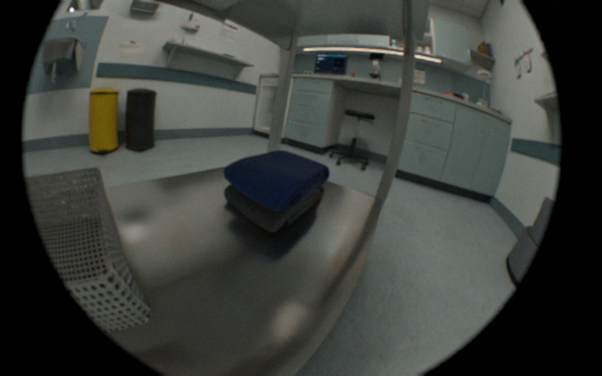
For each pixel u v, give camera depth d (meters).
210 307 0.108
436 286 0.248
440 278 0.274
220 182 0.431
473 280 0.170
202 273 0.155
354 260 0.224
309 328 0.102
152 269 0.122
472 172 0.897
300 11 0.461
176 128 1.465
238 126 2.173
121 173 0.597
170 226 0.218
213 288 0.137
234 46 1.757
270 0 0.407
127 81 0.908
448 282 0.238
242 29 1.753
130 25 0.714
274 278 0.179
